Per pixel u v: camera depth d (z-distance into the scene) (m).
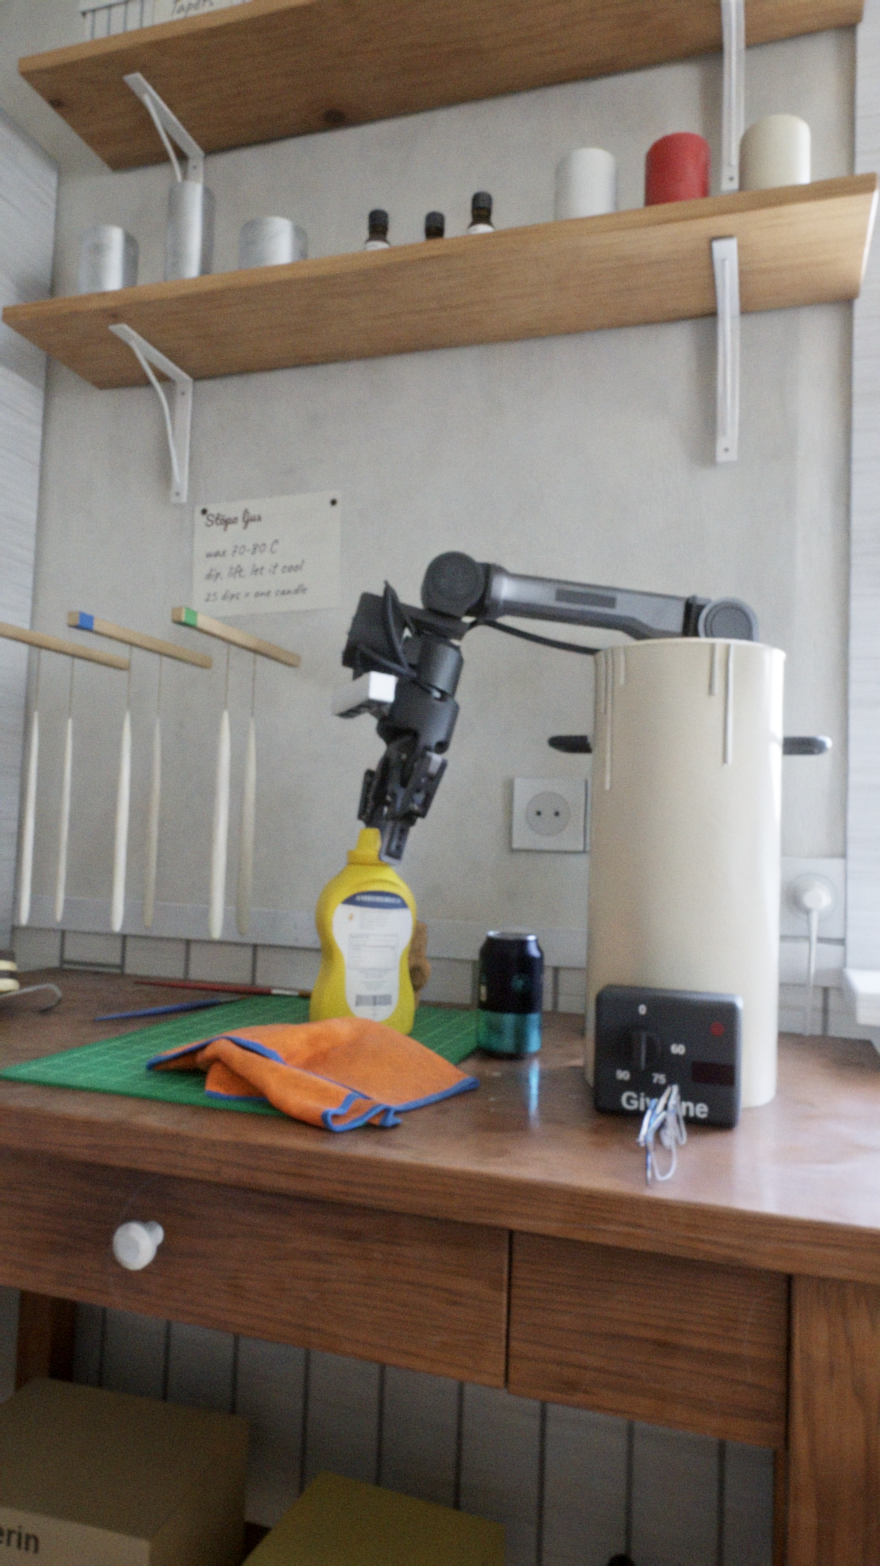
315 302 1.140
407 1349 0.635
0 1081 0.742
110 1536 0.894
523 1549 1.120
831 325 1.109
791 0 1.084
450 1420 1.155
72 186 1.442
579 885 1.152
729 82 1.115
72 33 1.461
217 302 1.147
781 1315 0.570
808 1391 0.559
